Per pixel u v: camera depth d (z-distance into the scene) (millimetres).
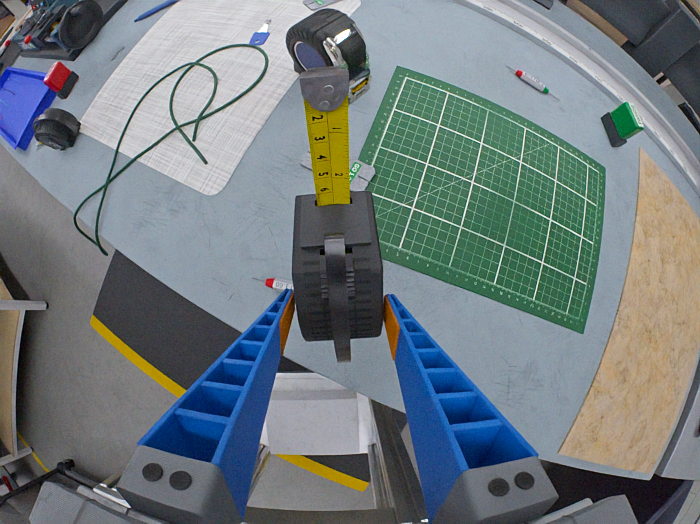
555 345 274
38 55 304
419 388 85
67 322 1140
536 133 295
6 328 899
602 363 269
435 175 287
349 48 230
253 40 303
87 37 295
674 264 282
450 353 273
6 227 1188
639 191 292
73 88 306
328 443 867
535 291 277
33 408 1072
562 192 288
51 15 236
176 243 281
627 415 261
